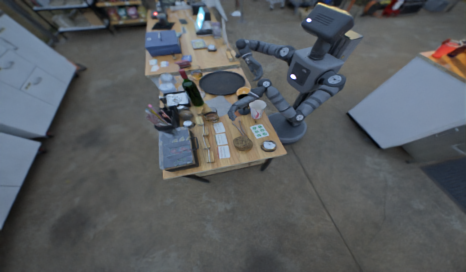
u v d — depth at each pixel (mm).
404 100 1211
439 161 1544
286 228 1218
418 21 3423
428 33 3101
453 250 1144
